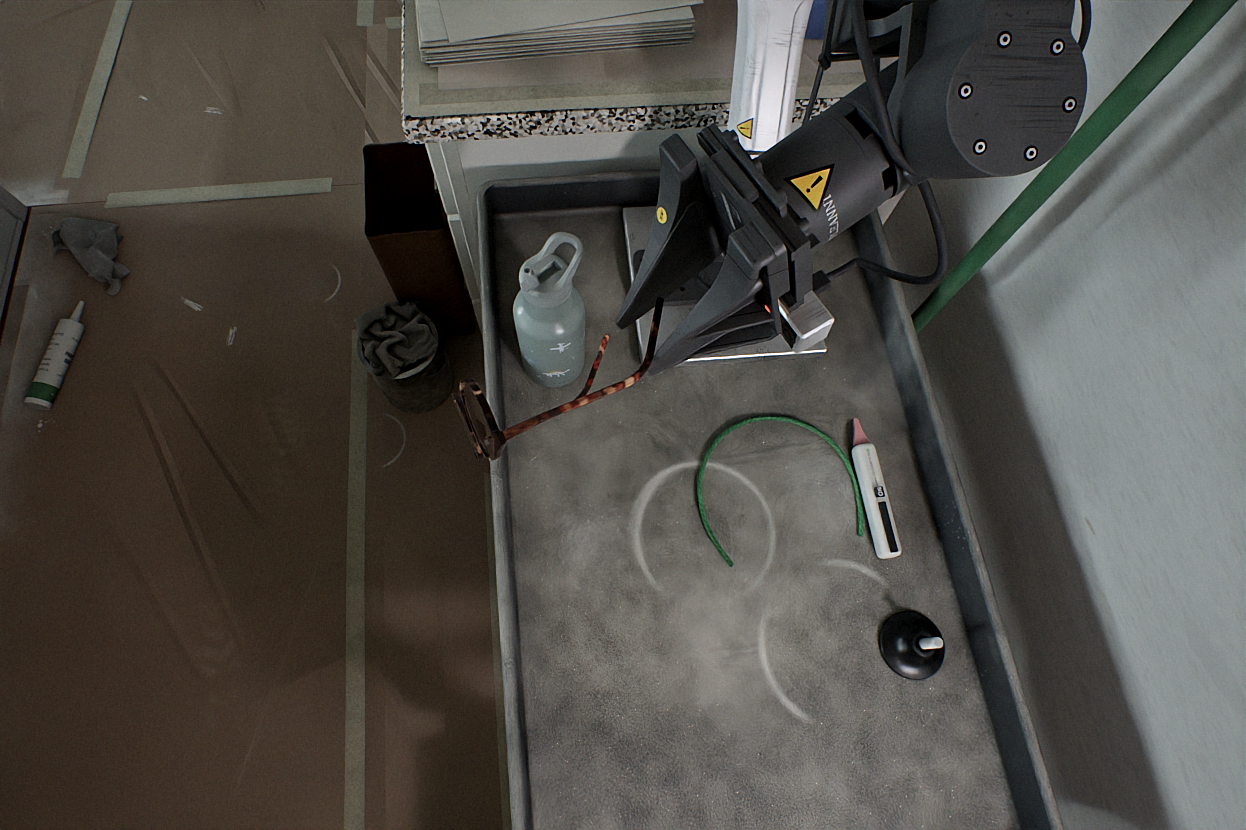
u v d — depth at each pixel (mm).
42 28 1896
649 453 703
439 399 1525
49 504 1420
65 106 1799
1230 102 478
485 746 1300
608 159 798
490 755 1295
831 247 809
